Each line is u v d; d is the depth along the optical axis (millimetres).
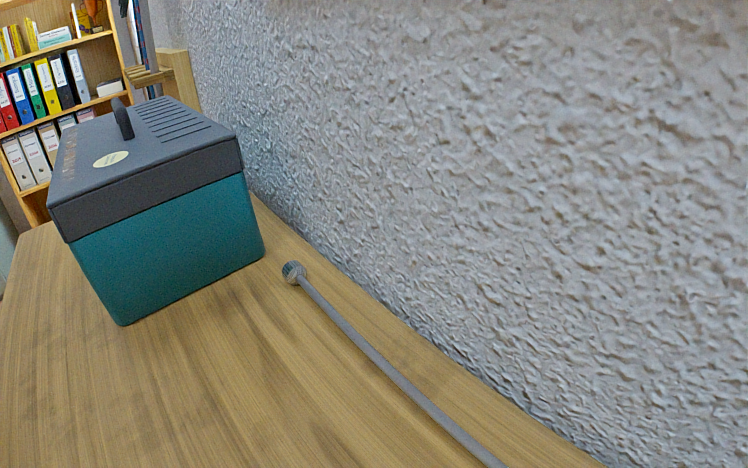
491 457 217
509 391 297
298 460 236
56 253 476
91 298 390
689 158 135
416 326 381
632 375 192
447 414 267
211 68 631
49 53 1660
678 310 158
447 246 292
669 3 119
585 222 190
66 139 448
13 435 210
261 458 235
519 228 229
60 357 303
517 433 244
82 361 303
